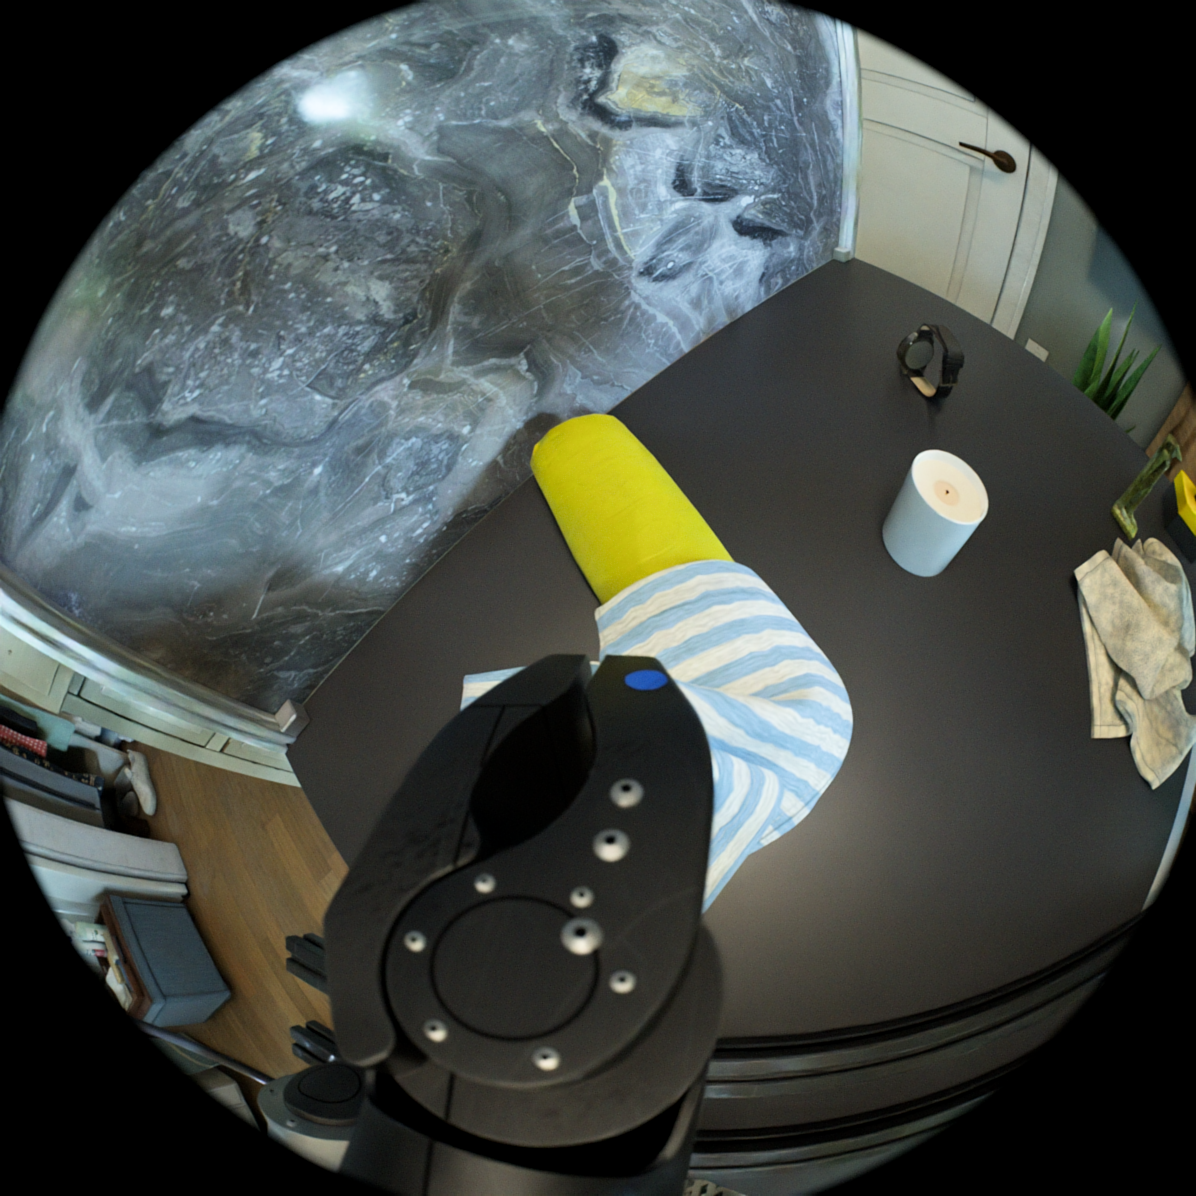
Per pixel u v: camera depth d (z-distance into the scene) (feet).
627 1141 0.172
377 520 0.886
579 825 0.256
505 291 0.752
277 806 3.397
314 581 0.843
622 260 0.878
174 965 2.000
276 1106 0.167
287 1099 0.185
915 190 2.095
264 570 0.732
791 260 1.303
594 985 0.166
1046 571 0.779
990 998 0.400
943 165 1.656
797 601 0.887
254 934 2.819
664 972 0.169
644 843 0.240
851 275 1.401
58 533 0.329
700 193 0.851
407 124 0.376
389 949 0.181
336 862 3.105
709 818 0.252
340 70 0.221
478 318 0.756
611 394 1.168
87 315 0.214
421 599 1.049
